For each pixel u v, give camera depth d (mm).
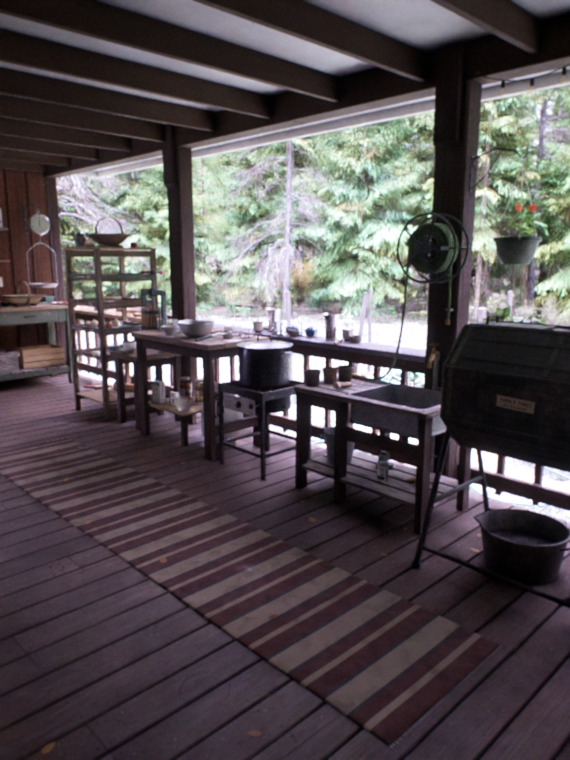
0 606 2373
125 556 2759
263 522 3131
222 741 1712
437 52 3086
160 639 2169
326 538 2952
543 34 2753
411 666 2017
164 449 4326
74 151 5607
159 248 23913
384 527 3074
